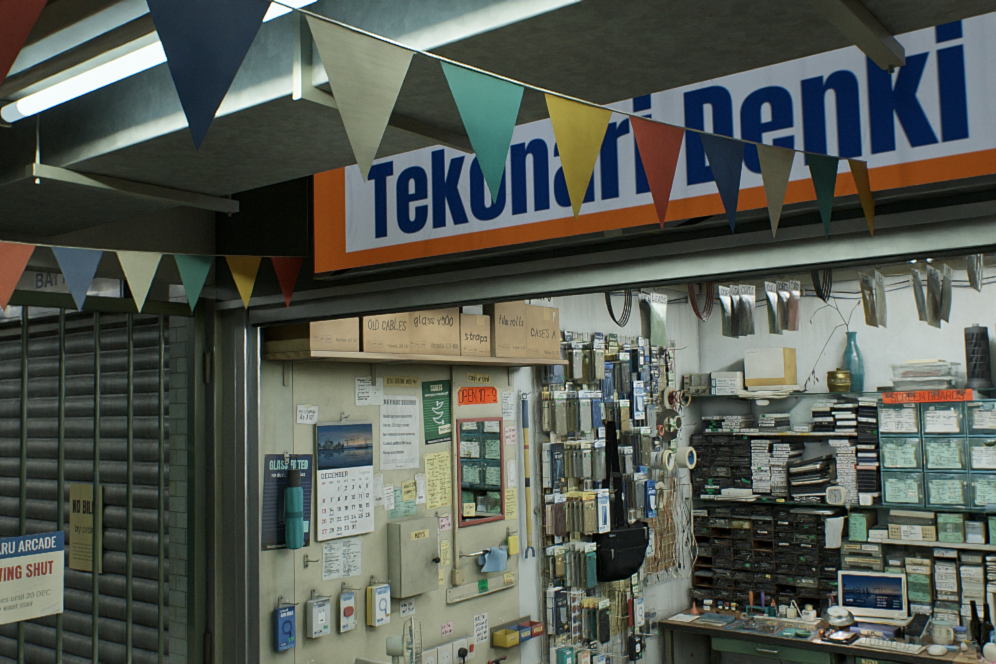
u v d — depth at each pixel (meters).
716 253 1.954
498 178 0.979
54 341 3.545
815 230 1.796
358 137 0.861
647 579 4.868
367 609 3.307
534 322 3.880
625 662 4.679
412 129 1.541
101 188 1.866
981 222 1.657
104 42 1.297
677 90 1.917
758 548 5.110
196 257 2.322
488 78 0.990
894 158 1.657
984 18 1.580
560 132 1.075
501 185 2.176
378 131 0.878
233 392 2.866
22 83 1.440
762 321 5.335
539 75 1.350
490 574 3.882
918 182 1.631
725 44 1.248
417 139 1.663
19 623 2.423
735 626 4.751
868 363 4.978
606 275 2.109
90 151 1.731
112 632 3.224
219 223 2.908
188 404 2.876
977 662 4.034
